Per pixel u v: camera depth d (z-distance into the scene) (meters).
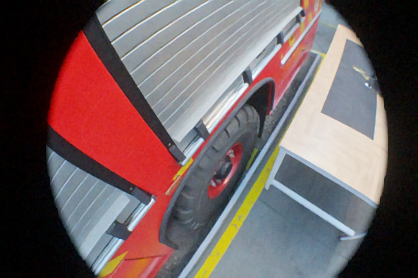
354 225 1.026
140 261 0.657
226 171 1.322
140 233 0.569
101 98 0.268
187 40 0.388
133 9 0.252
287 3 0.766
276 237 1.107
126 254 0.547
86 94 0.242
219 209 1.749
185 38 0.380
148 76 0.351
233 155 1.480
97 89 0.255
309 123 0.742
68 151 0.259
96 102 0.263
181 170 0.617
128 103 0.319
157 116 0.425
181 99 0.469
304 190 1.240
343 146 0.653
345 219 1.067
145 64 0.328
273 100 1.290
